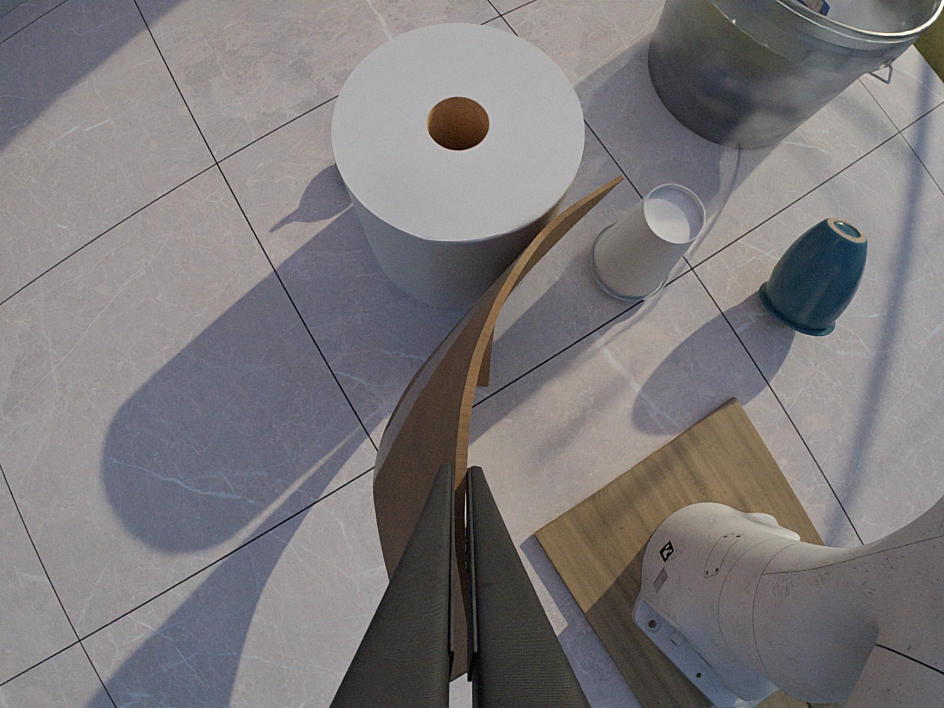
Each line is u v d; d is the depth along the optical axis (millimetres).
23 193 615
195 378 577
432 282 496
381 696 110
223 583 539
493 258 440
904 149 639
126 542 544
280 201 613
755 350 588
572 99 414
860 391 580
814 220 617
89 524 547
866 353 588
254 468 561
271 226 608
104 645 524
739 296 598
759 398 578
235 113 634
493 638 126
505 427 571
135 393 573
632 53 654
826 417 575
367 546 548
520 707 110
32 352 580
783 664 313
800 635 306
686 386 580
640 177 623
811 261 500
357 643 530
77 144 627
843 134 640
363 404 574
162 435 565
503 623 130
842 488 561
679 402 577
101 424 566
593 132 632
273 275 598
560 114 412
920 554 238
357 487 558
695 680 507
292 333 586
